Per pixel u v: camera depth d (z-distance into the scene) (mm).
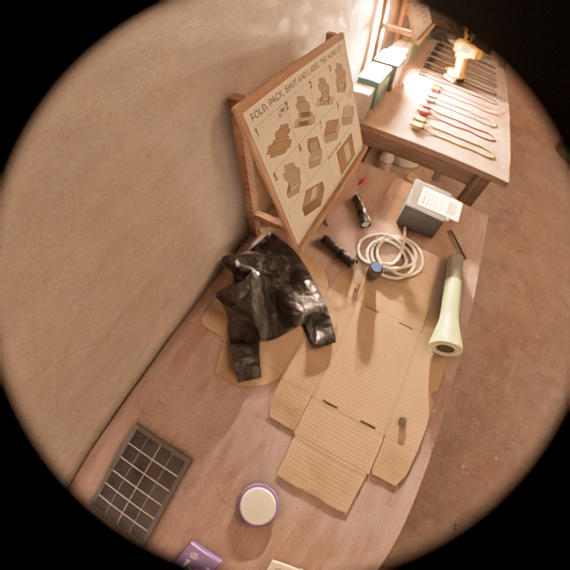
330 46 539
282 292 624
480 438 1154
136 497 428
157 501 428
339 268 675
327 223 742
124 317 428
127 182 324
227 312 608
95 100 237
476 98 951
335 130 640
